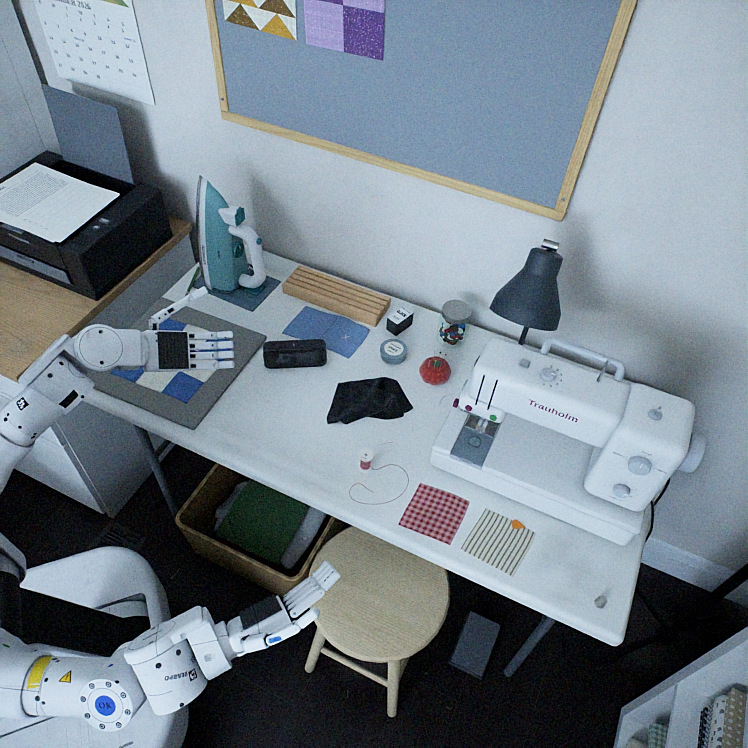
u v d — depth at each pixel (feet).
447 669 5.682
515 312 3.658
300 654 5.709
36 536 6.319
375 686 5.565
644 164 3.689
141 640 2.799
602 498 3.750
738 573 4.687
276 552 5.840
